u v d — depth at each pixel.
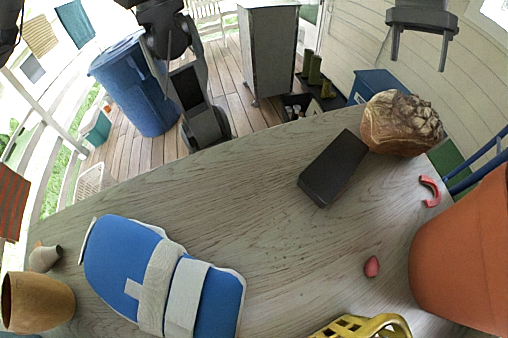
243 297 0.171
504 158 0.114
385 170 0.249
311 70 1.548
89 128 1.284
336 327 0.128
